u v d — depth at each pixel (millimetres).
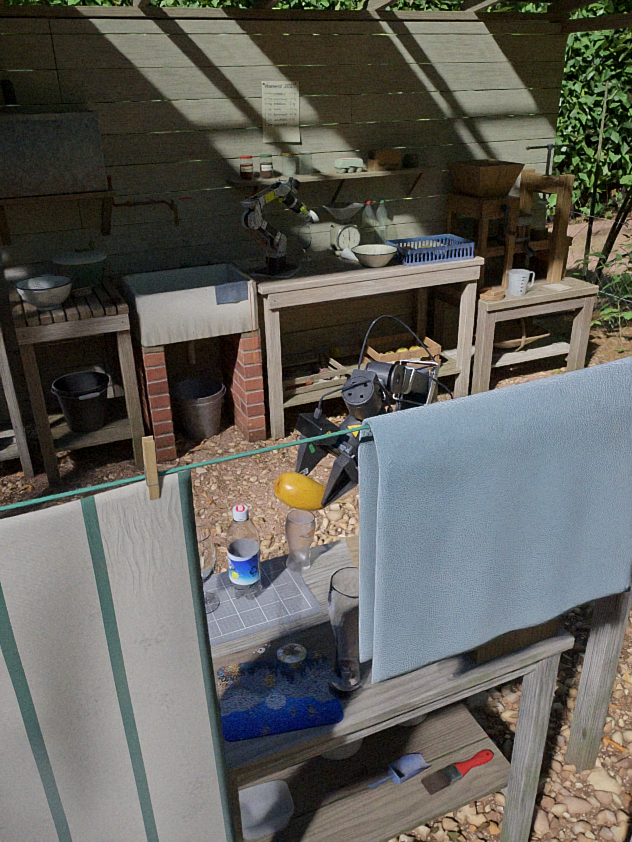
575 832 1866
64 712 772
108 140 3515
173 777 874
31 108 3329
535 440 858
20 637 700
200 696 839
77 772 820
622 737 2120
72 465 3686
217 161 3766
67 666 750
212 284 3849
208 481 3518
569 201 4235
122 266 3783
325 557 1696
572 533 964
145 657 789
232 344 3767
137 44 3401
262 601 1553
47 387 3878
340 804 1640
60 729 777
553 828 1882
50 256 3620
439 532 856
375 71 3914
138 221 3724
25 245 3553
